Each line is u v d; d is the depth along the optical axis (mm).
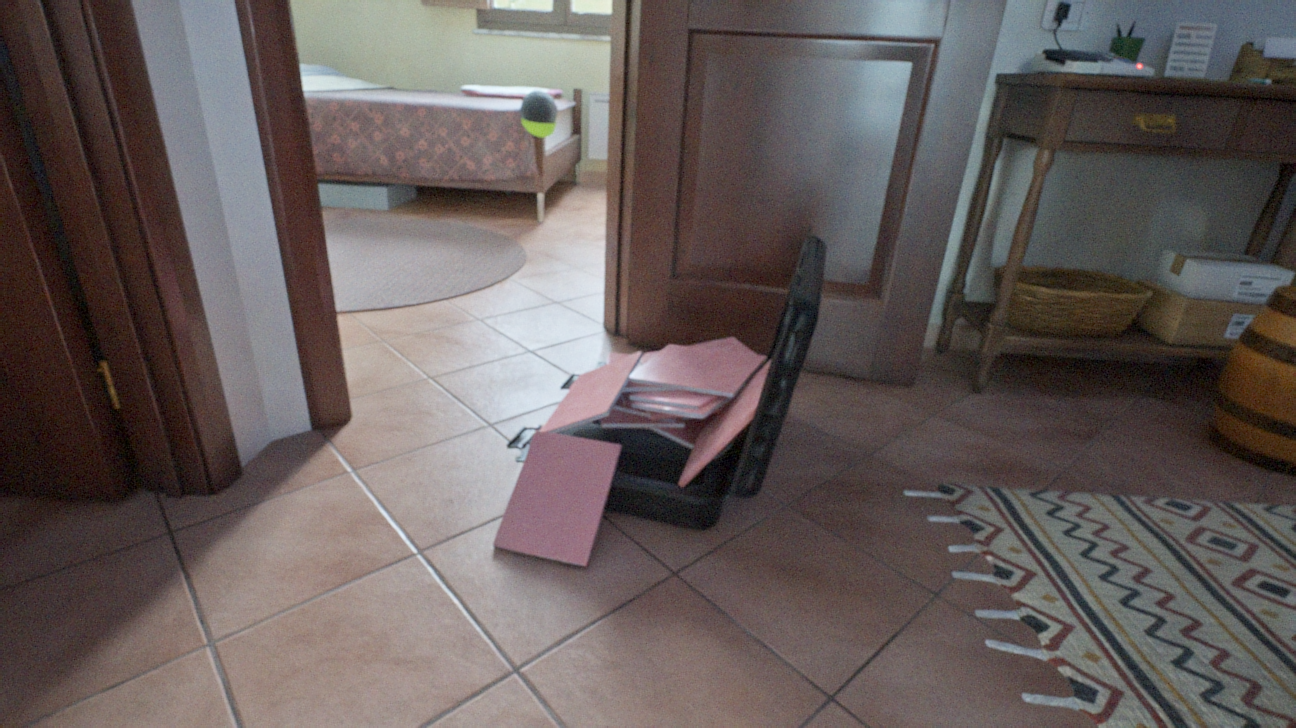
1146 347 1711
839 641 983
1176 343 1732
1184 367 2043
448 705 853
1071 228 1922
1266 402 1458
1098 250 1943
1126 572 1150
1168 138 1497
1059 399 1787
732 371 1291
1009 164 1861
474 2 4119
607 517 1223
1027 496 1347
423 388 1655
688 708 867
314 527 1156
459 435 1460
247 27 1123
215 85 1131
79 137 952
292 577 1044
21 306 1028
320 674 886
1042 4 1698
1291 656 995
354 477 1296
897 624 1020
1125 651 987
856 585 1093
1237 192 1856
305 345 1366
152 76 1020
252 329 1301
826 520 1249
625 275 1946
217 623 954
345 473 1307
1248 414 1496
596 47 4271
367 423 1486
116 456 1166
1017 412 1703
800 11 1521
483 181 3286
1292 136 1481
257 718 823
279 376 1366
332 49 4368
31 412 1108
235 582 1028
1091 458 1509
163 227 1043
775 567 1123
